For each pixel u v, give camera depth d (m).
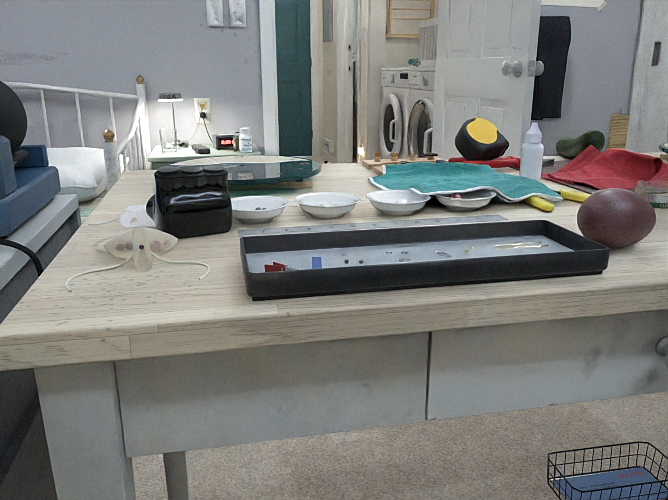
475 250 0.558
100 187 2.015
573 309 0.487
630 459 1.476
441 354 0.516
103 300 0.462
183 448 0.493
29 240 0.630
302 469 1.444
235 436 0.499
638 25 3.028
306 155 6.557
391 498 1.346
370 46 4.435
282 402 0.499
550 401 0.554
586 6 2.944
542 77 2.876
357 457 1.488
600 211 0.561
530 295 0.476
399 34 4.491
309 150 6.548
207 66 2.673
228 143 2.545
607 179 0.899
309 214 0.732
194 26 2.616
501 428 1.605
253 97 2.751
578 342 0.542
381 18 4.394
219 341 0.433
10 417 0.576
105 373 0.443
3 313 0.575
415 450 1.514
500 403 0.544
